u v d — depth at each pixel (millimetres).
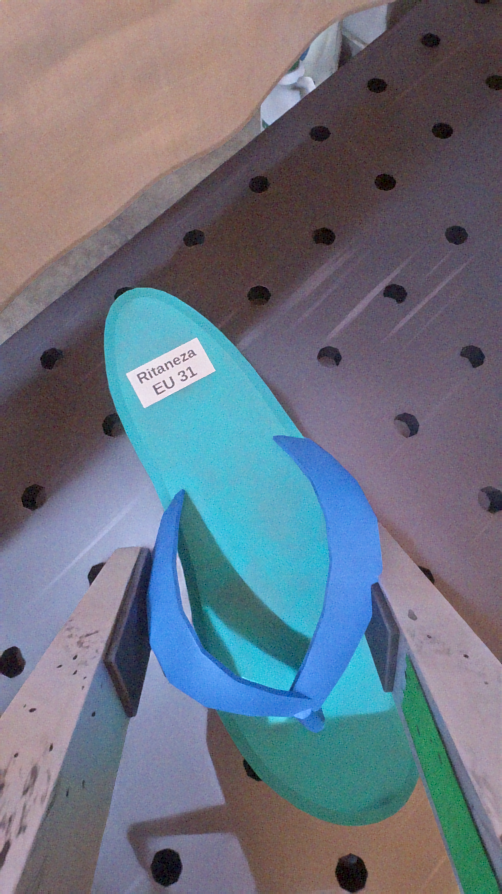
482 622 164
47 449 187
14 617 170
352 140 223
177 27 166
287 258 207
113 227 1227
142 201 1247
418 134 223
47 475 184
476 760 51
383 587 80
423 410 186
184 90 189
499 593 167
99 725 68
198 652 76
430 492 177
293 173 219
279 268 206
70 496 181
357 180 217
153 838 150
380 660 80
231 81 200
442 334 195
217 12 171
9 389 194
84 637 75
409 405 187
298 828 150
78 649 73
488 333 194
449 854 59
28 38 137
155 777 155
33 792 53
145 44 165
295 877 147
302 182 217
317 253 207
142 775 155
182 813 152
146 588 95
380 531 96
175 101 191
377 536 86
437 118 225
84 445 187
